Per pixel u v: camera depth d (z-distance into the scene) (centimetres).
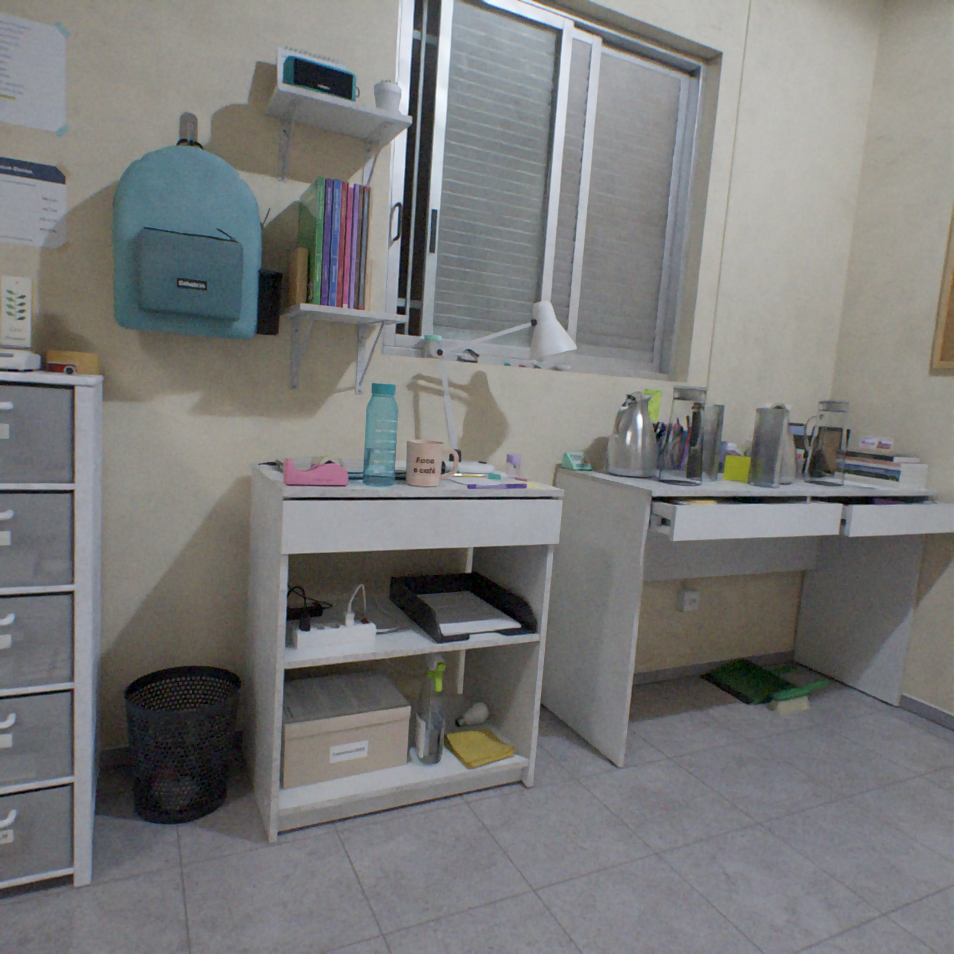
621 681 186.4
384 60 176.3
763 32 228.3
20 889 129.4
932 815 176.1
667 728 212.8
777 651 273.5
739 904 139.3
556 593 215.2
